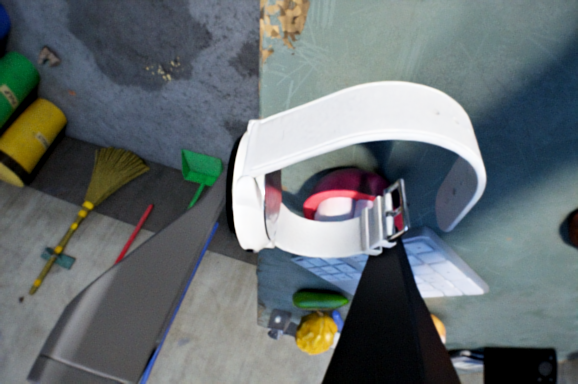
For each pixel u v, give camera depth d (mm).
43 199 1636
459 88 124
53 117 1623
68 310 58
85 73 1345
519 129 130
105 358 55
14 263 1426
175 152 1684
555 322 287
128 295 65
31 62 1378
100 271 1460
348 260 278
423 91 74
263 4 120
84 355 54
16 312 1303
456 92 126
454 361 484
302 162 195
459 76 120
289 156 79
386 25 112
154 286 69
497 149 143
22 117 1510
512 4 91
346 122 73
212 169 1712
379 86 75
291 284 419
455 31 106
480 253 221
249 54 1037
